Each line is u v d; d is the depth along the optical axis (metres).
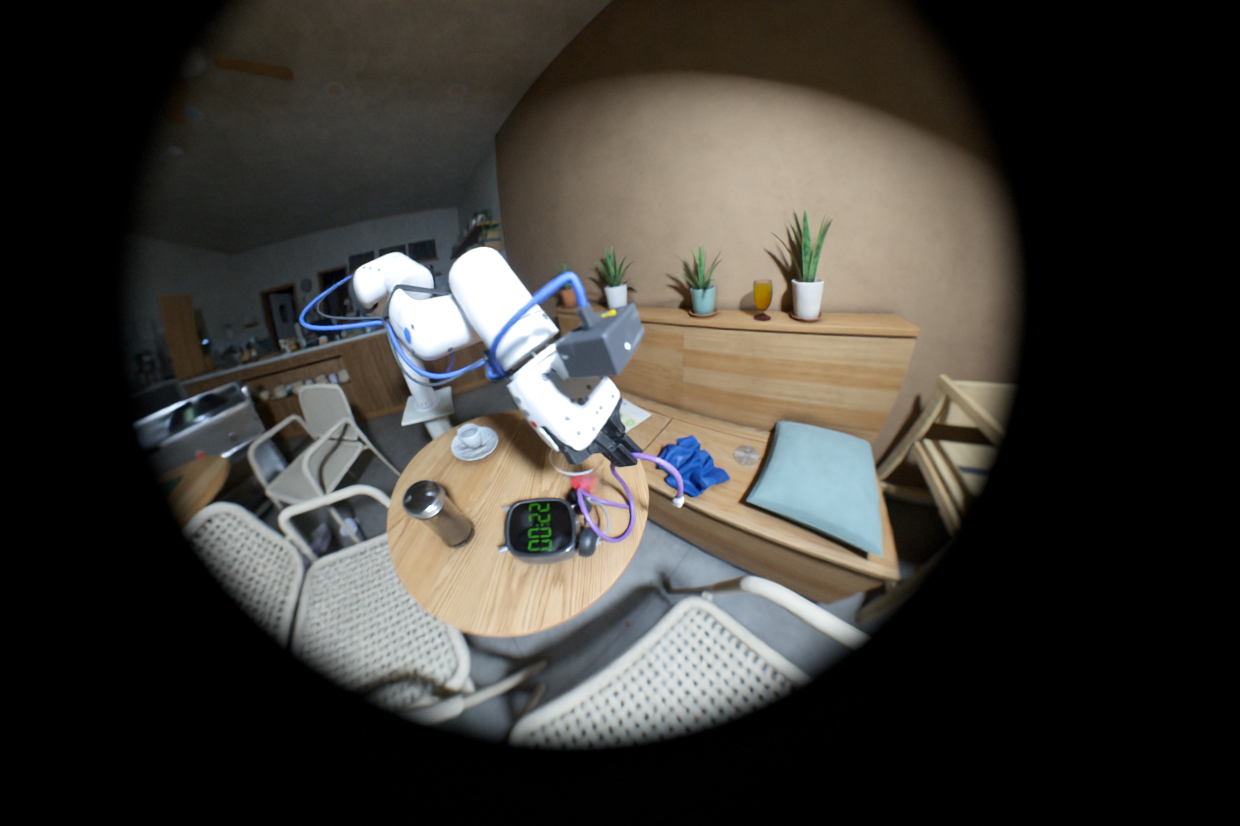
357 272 0.268
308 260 2.156
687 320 0.759
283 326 1.879
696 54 0.449
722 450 0.509
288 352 0.831
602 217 1.204
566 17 0.668
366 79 0.603
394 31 0.388
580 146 1.187
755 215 0.571
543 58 1.070
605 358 0.138
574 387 0.201
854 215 0.253
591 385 0.215
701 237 0.786
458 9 0.435
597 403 0.205
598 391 0.216
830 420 0.280
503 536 0.189
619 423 0.213
